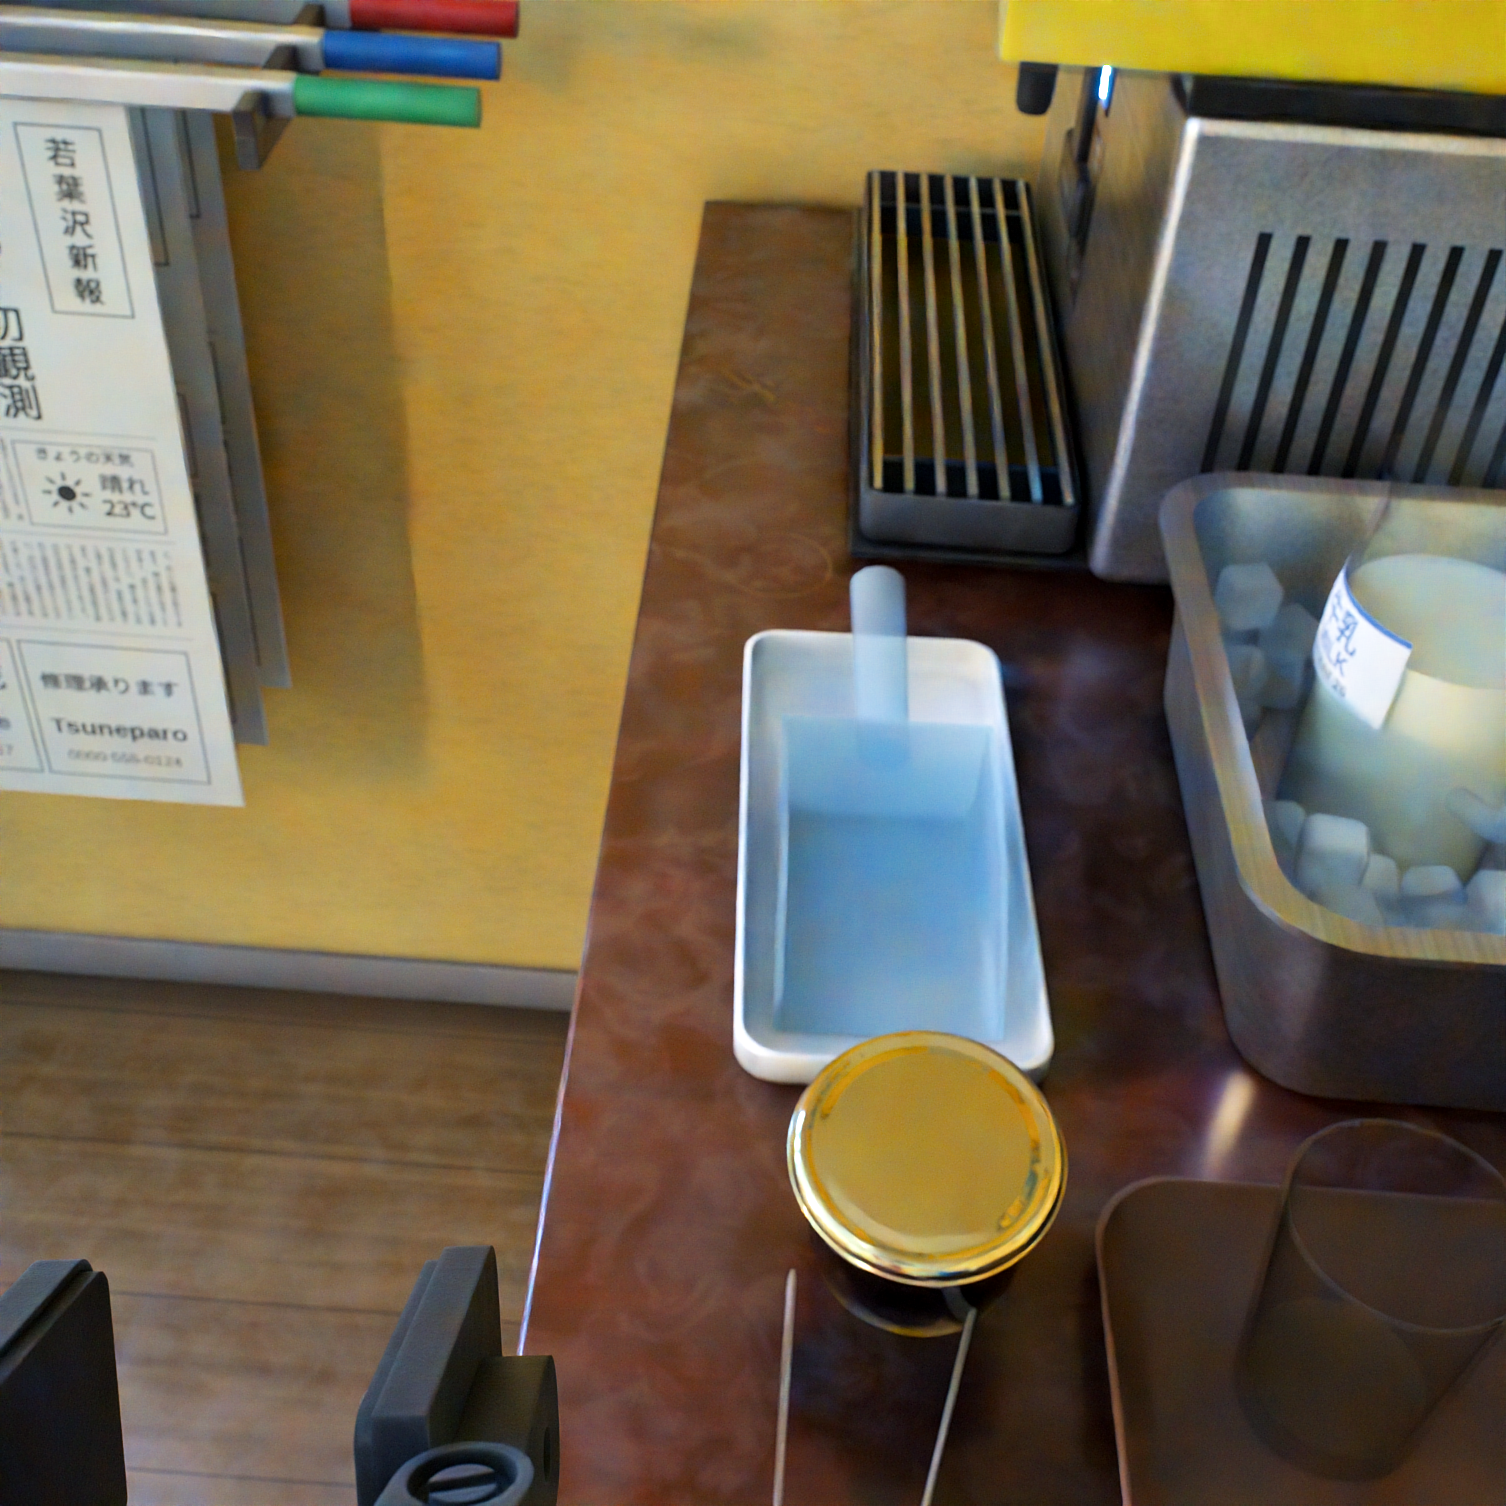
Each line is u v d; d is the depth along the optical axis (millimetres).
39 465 1166
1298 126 735
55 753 1326
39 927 1762
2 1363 176
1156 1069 673
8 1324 182
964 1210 541
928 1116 561
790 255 1170
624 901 725
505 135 1229
